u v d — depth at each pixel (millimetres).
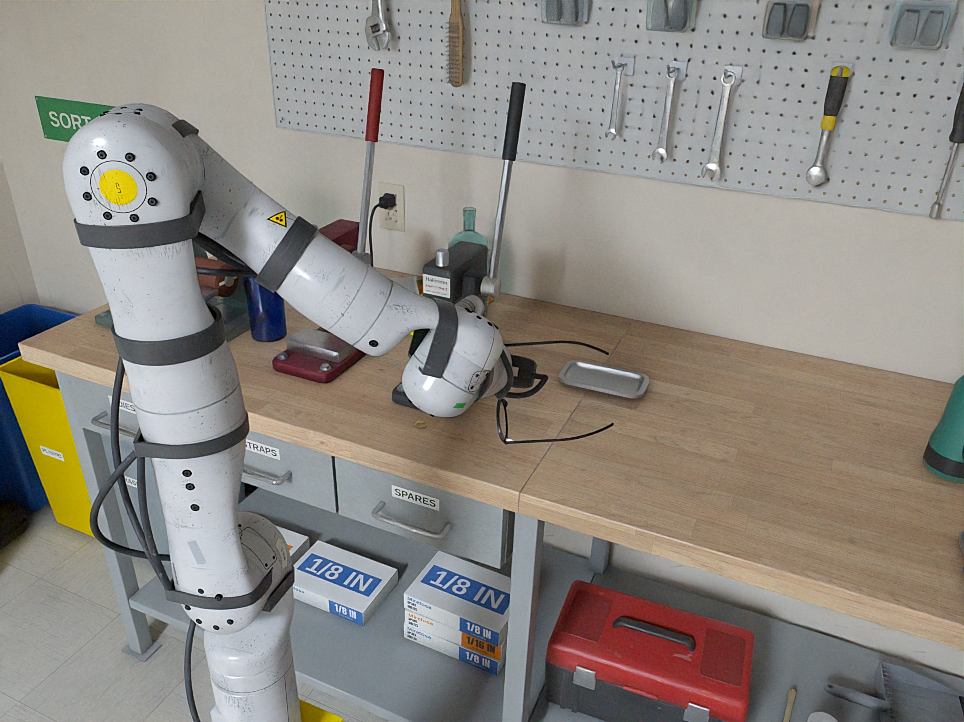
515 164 1678
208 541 720
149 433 671
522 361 929
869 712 1645
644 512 1119
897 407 1402
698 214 1561
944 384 1484
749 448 1272
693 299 1642
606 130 1544
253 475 1373
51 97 2168
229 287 1550
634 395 1383
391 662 1724
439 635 1729
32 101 2205
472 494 1191
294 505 2194
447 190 1774
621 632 1588
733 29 1375
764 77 1387
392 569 1917
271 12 1742
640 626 1579
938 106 1297
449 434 1283
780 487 1181
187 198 587
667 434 1302
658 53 1443
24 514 2354
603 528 1113
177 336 627
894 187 1376
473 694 1656
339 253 662
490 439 1273
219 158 648
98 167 553
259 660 821
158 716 1812
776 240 1519
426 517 1291
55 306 2570
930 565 1037
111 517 1762
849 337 1541
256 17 1788
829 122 1321
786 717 1616
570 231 1692
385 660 1728
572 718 1611
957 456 1183
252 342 1556
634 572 2029
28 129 2261
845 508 1140
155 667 1933
